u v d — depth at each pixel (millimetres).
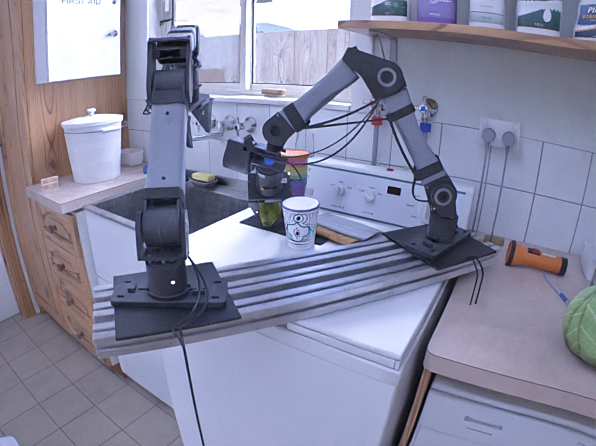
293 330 662
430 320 724
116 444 1287
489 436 615
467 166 1062
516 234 1032
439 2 831
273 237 960
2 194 1738
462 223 962
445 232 796
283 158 848
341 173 1133
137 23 1626
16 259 1874
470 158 1050
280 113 794
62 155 1571
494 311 708
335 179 1144
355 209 1117
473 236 892
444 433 686
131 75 1746
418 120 1103
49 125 1478
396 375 570
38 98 1398
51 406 1408
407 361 600
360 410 634
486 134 956
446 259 757
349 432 667
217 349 802
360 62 708
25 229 1699
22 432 1247
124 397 1542
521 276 836
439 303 790
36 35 1275
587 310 503
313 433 724
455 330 660
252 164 855
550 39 659
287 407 739
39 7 1213
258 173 851
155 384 1454
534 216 987
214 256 858
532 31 735
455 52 982
